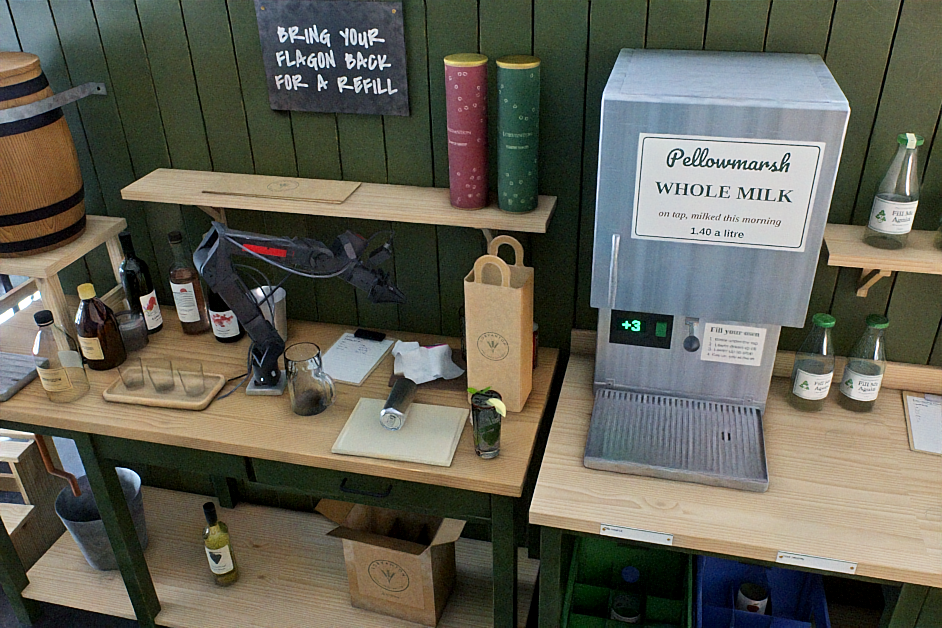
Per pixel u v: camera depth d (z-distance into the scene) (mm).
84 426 1882
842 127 1276
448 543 2248
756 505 1598
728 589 2262
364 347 2131
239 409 1906
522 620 2264
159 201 1976
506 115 1704
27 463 2572
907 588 1511
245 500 2725
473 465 1717
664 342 1811
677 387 1866
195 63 1956
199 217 2182
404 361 1989
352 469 1748
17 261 1978
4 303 2209
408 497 1798
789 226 1375
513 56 1710
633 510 1591
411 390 1867
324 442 1792
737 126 1313
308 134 1982
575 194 1899
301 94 1922
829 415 1851
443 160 1933
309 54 1867
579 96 1781
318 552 2499
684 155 1356
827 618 1978
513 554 1803
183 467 1927
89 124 2115
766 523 1555
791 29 1616
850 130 1686
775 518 1566
